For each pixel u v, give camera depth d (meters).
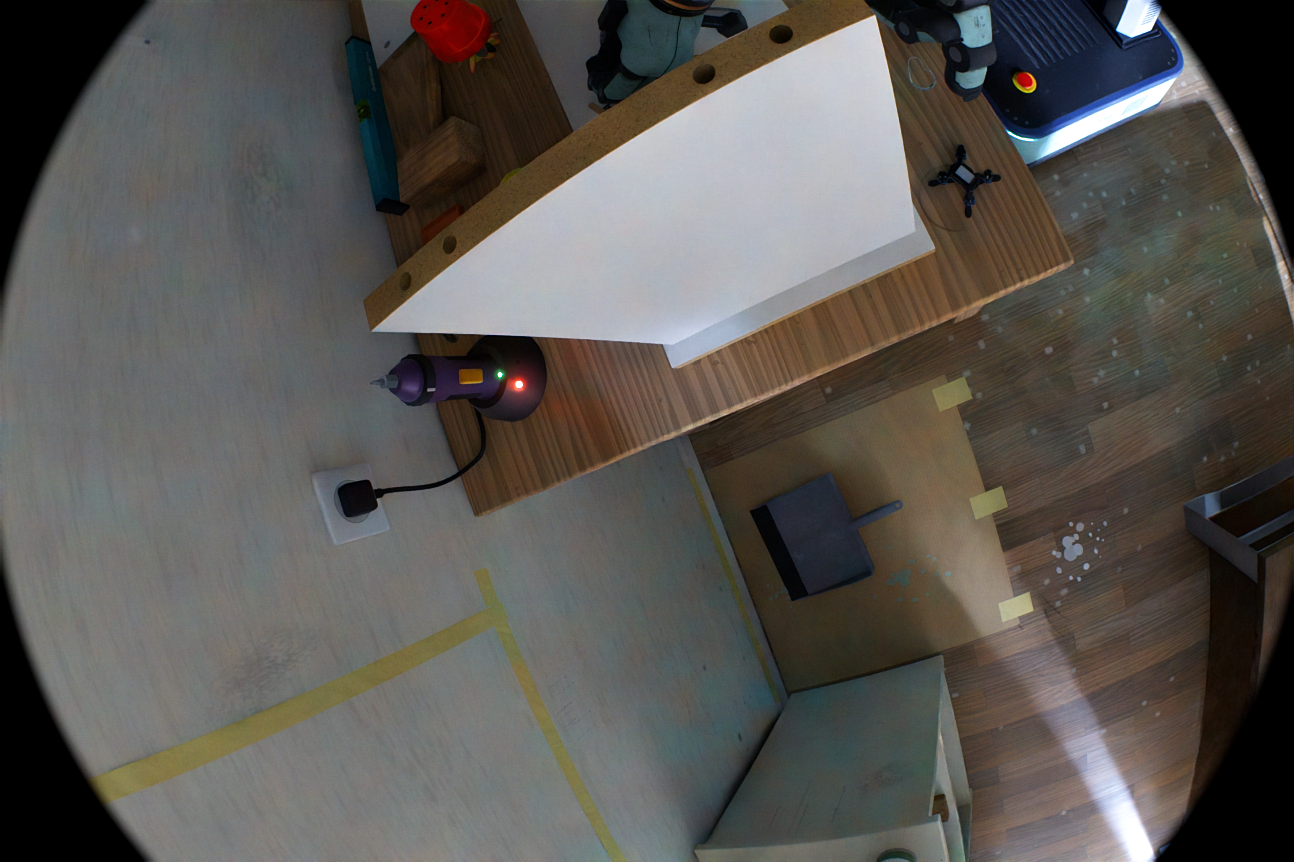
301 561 0.538
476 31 0.592
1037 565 1.094
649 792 0.844
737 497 1.399
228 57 0.585
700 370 0.600
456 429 0.755
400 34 0.740
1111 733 0.992
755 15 0.508
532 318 0.355
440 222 0.734
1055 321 1.034
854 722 1.094
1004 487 1.121
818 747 1.056
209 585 0.433
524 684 0.737
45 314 0.323
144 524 0.390
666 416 0.622
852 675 1.307
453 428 0.757
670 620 1.099
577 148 0.209
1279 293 0.712
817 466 1.308
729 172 0.254
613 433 0.651
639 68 0.435
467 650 0.684
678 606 1.142
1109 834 0.962
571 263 0.296
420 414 0.767
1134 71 0.657
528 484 0.710
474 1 0.690
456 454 0.760
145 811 0.268
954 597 1.186
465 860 0.528
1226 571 0.739
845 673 1.314
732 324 0.562
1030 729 1.102
